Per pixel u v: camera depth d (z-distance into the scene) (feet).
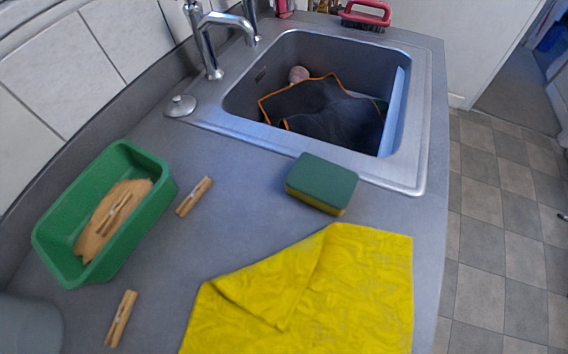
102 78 1.089
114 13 1.009
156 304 0.823
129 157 1.129
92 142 1.136
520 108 5.749
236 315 0.809
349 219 1.019
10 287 0.806
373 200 1.068
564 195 4.141
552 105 5.856
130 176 1.151
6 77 0.669
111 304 0.812
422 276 0.870
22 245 0.871
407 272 0.881
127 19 1.091
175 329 0.775
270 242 0.968
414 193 1.068
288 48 2.157
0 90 0.662
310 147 1.241
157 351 0.728
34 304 0.779
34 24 0.711
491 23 3.791
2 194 0.762
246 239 0.977
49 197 0.973
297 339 0.762
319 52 2.142
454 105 5.617
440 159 1.192
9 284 0.814
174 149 1.264
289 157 1.215
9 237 0.805
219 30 1.812
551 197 4.134
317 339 0.761
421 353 0.715
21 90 0.741
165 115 1.412
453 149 4.909
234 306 0.826
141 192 1.040
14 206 0.814
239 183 1.133
